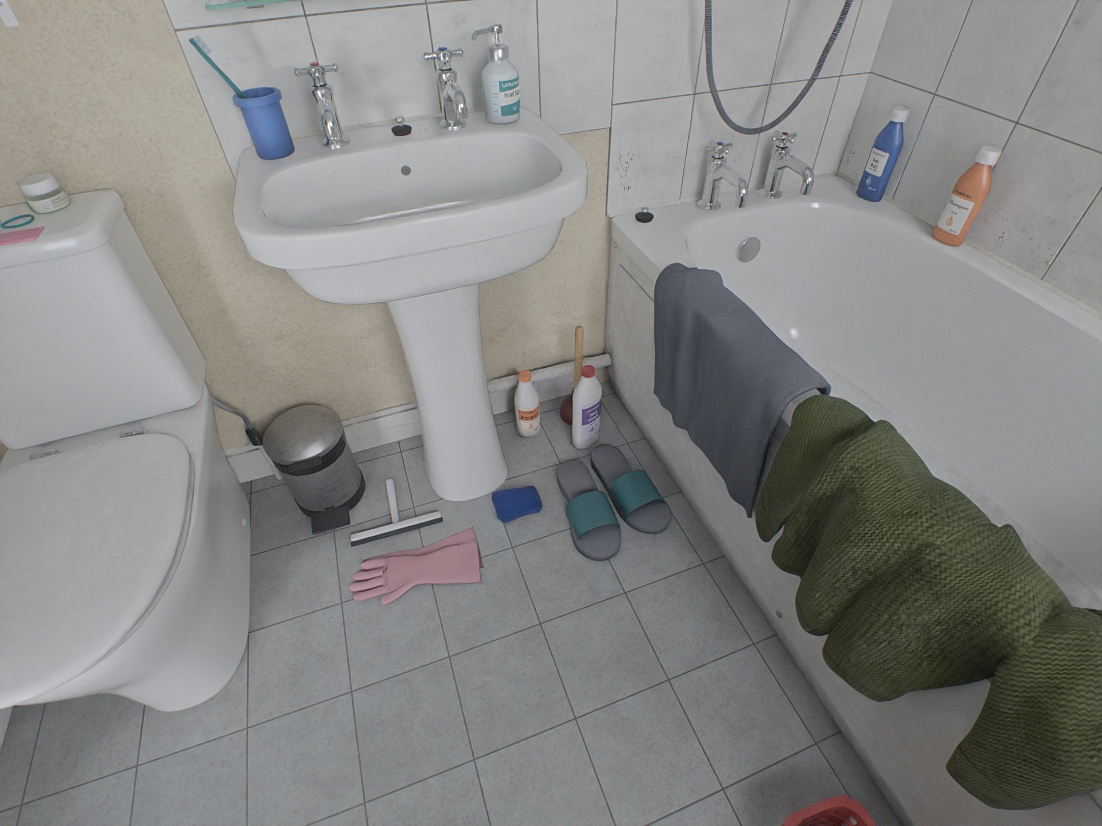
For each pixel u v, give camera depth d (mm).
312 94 884
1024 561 618
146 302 936
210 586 994
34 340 883
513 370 1557
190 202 1000
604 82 1110
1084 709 523
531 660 1119
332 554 1304
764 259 1429
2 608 729
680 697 1062
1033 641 569
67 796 955
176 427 1041
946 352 1232
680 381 1163
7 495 869
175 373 1018
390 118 1019
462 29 964
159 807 944
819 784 951
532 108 1096
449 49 915
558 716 1043
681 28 1090
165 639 841
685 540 1310
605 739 1013
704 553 1284
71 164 898
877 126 1327
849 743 993
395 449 1538
